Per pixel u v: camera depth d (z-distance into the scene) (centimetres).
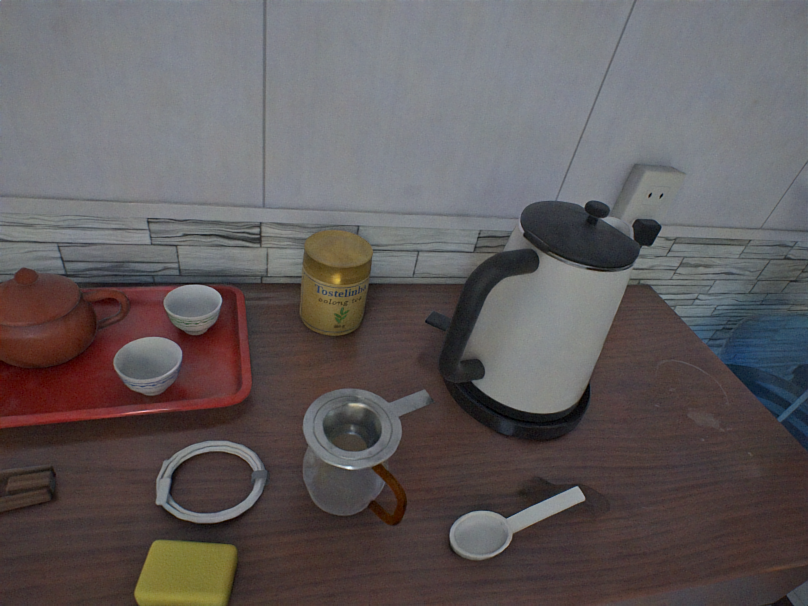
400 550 45.2
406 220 69.2
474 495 50.7
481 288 45.8
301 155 60.7
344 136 60.4
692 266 88.0
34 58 49.0
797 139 75.3
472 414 57.9
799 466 61.2
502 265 45.6
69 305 51.1
